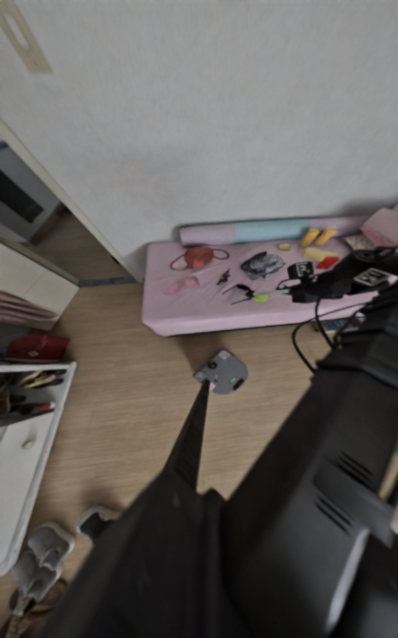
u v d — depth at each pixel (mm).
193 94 514
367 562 77
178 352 1178
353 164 760
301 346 1191
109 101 510
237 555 76
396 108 592
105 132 575
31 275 1141
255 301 779
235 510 97
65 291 1404
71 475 820
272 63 474
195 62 460
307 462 90
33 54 422
